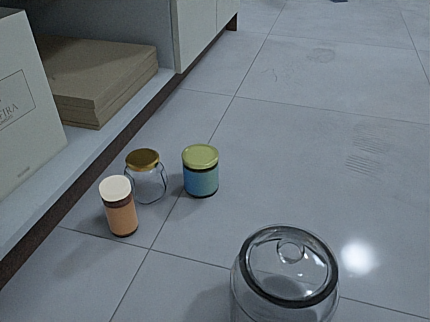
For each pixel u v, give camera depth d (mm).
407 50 1400
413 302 549
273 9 1833
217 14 1194
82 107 694
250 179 773
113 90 740
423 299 553
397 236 653
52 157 645
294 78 1181
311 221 679
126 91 796
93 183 755
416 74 1221
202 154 694
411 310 539
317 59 1313
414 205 717
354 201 723
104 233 648
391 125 957
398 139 904
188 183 705
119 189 576
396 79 1186
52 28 990
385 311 537
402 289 567
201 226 664
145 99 835
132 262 599
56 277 574
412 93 1107
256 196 731
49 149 634
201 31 1068
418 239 648
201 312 531
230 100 1054
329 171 798
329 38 1496
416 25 1656
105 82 736
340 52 1372
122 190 575
